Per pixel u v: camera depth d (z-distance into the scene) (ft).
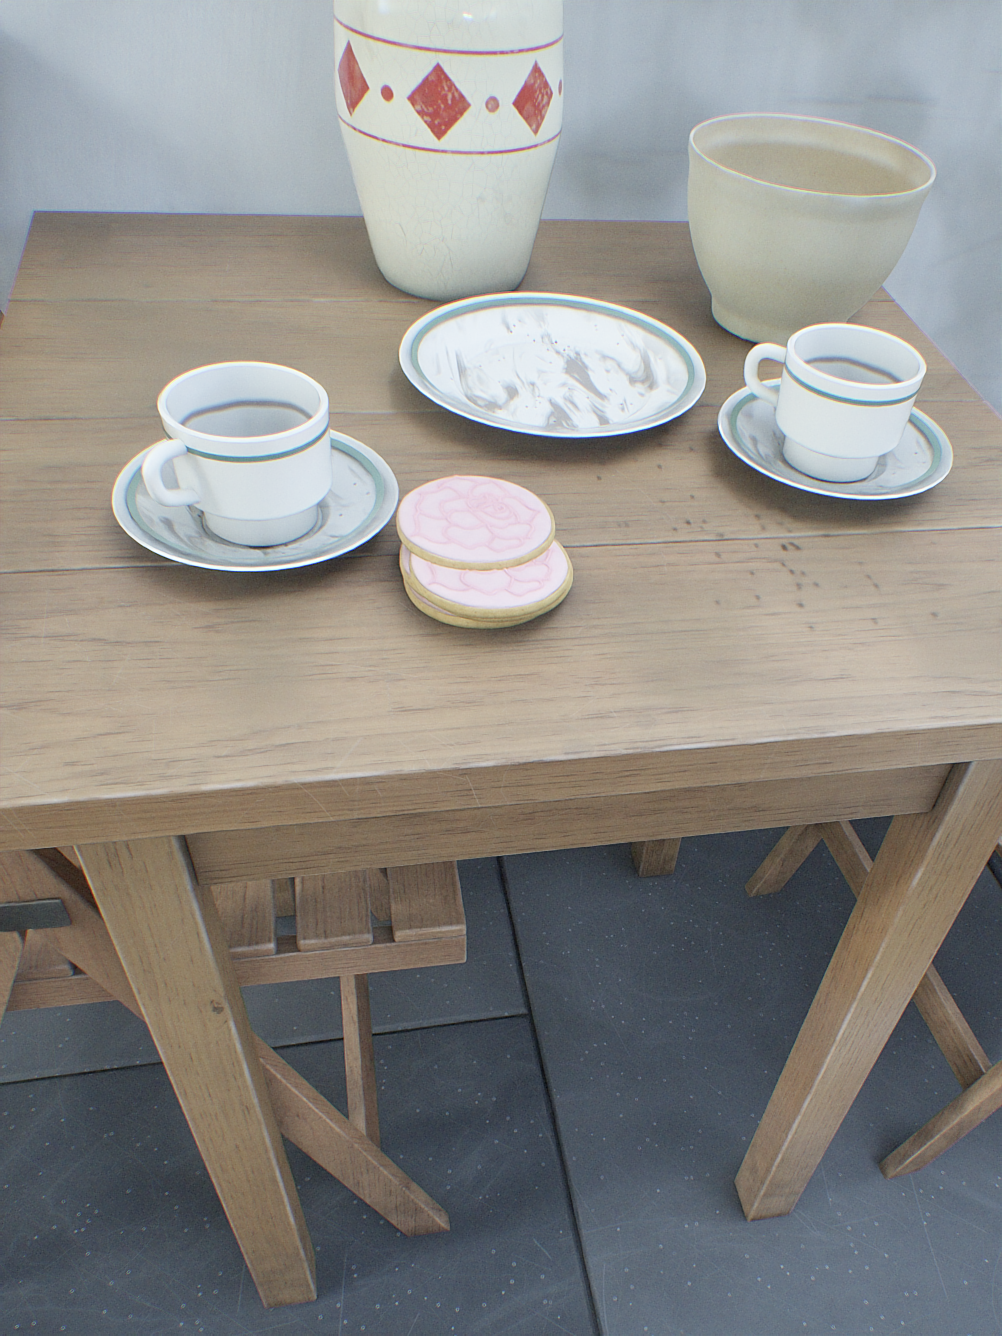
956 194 3.130
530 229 2.435
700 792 1.993
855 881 4.100
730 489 2.060
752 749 1.618
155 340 2.244
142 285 2.404
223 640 1.647
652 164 2.900
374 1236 3.529
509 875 4.568
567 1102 3.903
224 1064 2.264
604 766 1.579
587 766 1.571
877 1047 2.850
